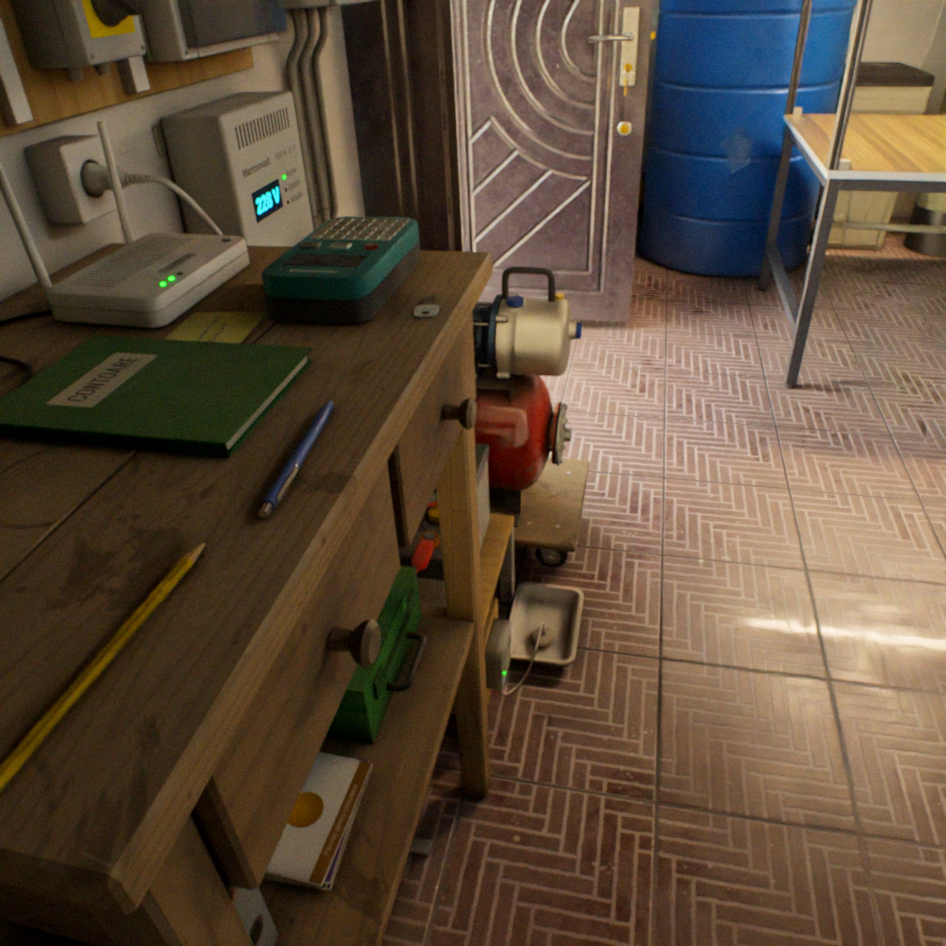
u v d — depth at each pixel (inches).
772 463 86.14
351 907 29.75
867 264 139.13
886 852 48.36
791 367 98.72
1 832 11.21
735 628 65.39
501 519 64.35
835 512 78.17
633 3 93.27
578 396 101.22
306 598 16.46
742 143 122.16
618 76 98.33
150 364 23.77
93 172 32.42
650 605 68.19
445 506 38.41
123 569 16.23
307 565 16.36
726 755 55.02
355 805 32.79
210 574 15.98
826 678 60.40
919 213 141.14
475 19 98.15
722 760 54.69
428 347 25.00
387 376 23.36
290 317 27.14
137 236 39.37
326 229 30.71
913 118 109.35
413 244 31.00
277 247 34.94
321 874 30.14
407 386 22.78
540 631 62.56
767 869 47.89
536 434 65.93
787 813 51.01
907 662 61.32
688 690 60.10
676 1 118.79
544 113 103.07
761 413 95.54
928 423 91.92
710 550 74.09
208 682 13.52
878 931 44.37
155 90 38.86
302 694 17.63
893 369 104.05
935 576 69.55
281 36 52.16
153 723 12.81
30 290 31.67
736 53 115.51
